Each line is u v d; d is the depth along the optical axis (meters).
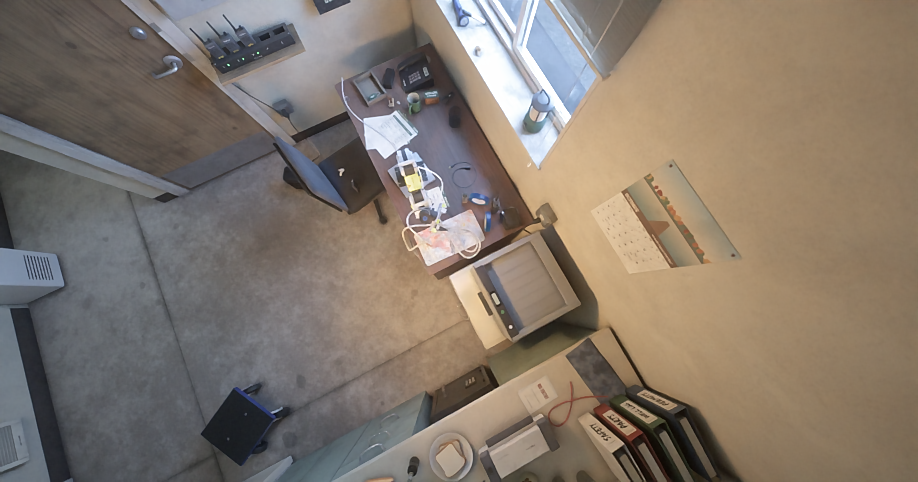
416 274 2.363
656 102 0.672
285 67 1.920
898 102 0.373
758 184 0.560
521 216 1.686
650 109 0.694
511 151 1.545
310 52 1.909
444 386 2.026
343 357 2.247
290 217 2.450
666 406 1.122
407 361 2.242
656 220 0.838
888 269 0.451
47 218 2.448
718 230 0.678
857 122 0.411
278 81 1.984
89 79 1.491
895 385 0.511
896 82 0.367
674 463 1.049
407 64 1.783
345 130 2.595
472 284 1.644
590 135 0.928
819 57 0.416
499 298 1.384
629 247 1.008
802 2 0.406
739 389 0.850
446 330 2.284
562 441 1.318
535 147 1.354
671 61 0.601
